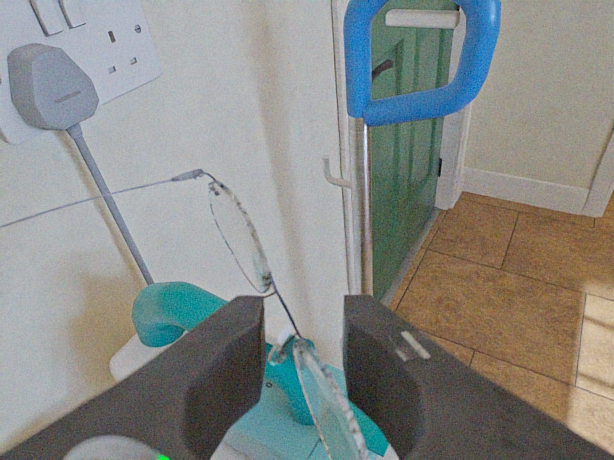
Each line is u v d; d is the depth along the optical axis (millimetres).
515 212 1865
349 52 415
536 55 1553
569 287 1514
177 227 460
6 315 325
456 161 1769
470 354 1342
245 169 539
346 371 126
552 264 1607
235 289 588
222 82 463
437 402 85
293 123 609
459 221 1852
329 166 534
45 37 291
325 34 623
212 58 442
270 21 507
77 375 396
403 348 104
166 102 405
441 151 1758
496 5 337
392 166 1297
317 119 667
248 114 516
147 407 83
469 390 88
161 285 283
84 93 299
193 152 452
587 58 1481
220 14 436
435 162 1723
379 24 919
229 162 508
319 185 732
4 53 272
